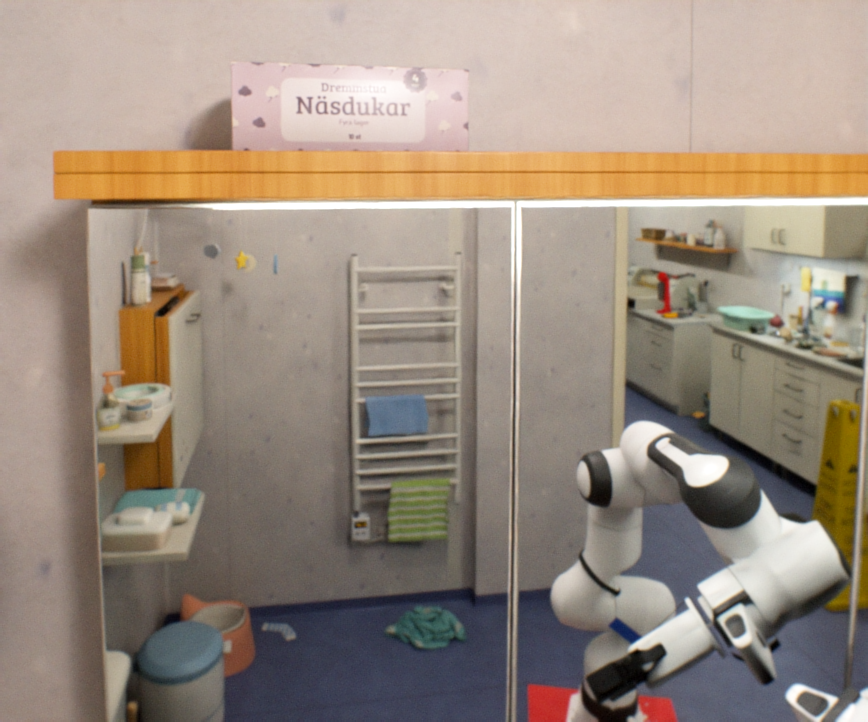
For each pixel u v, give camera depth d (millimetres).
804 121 875
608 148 838
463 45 805
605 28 829
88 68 747
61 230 752
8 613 766
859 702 626
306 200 641
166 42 757
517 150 822
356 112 635
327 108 629
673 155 589
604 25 829
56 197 519
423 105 649
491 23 808
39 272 751
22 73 737
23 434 758
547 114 824
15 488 760
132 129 757
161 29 755
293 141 625
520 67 816
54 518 768
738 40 855
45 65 740
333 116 631
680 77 847
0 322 748
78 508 771
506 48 813
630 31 834
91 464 770
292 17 775
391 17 791
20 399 755
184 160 531
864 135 889
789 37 865
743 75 859
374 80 638
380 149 643
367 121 638
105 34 747
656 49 840
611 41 831
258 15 769
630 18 833
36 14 736
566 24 822
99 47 747
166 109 761
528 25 815
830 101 879
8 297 748
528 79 819
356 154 550
